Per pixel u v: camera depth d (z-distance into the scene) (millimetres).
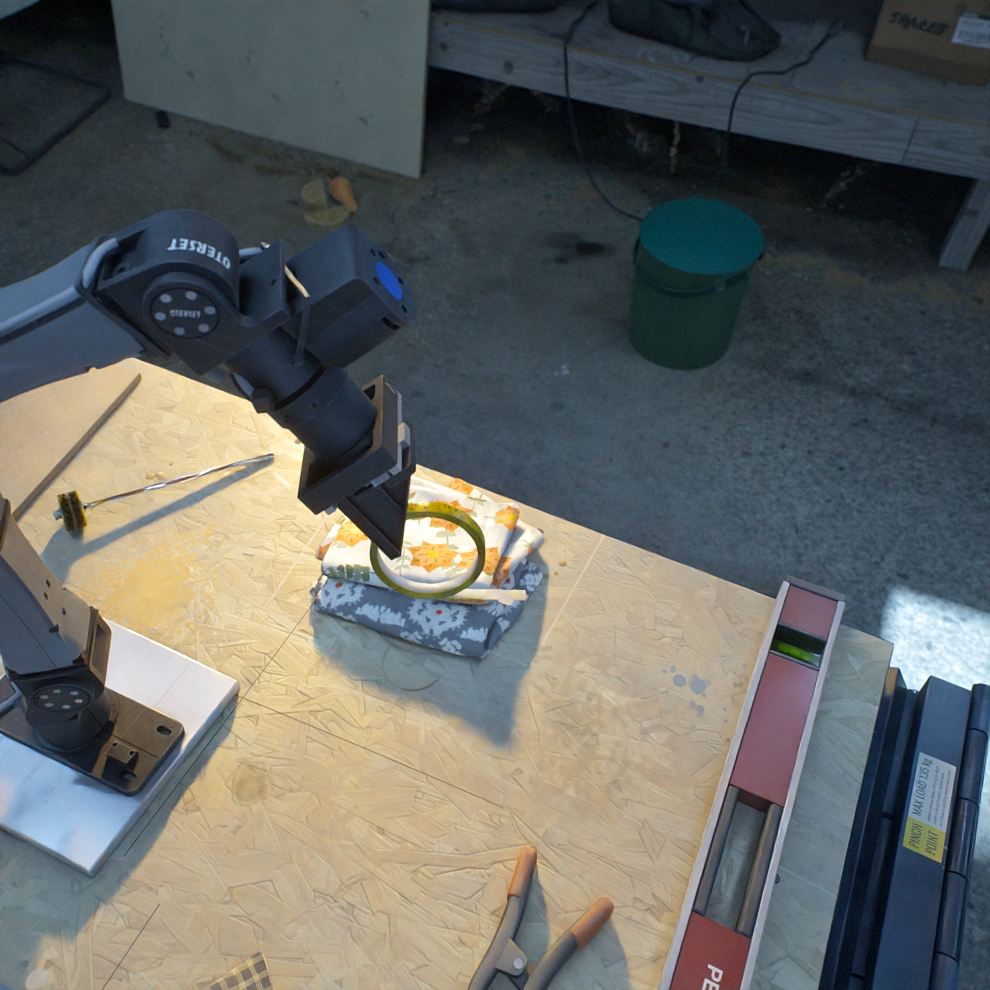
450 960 887
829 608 1100
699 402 2707
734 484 2524
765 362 2817
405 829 957
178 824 955
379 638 1088
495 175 3355
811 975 893
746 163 3443
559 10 3092
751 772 976
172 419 1284
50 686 873
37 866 930
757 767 979
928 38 2834
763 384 2760
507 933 882
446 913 911
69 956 884
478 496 1217
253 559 1149
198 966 880
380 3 3064
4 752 979
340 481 684
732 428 2649
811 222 3240
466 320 2889
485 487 2488
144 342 619
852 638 1111
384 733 1018
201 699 1018
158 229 604
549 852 948
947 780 1042
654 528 2424
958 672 2205
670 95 2971
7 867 929
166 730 993
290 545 1163
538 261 3074
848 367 2813
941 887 975
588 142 3499
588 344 2842
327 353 646
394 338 2828
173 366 2721
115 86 3582
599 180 3357
